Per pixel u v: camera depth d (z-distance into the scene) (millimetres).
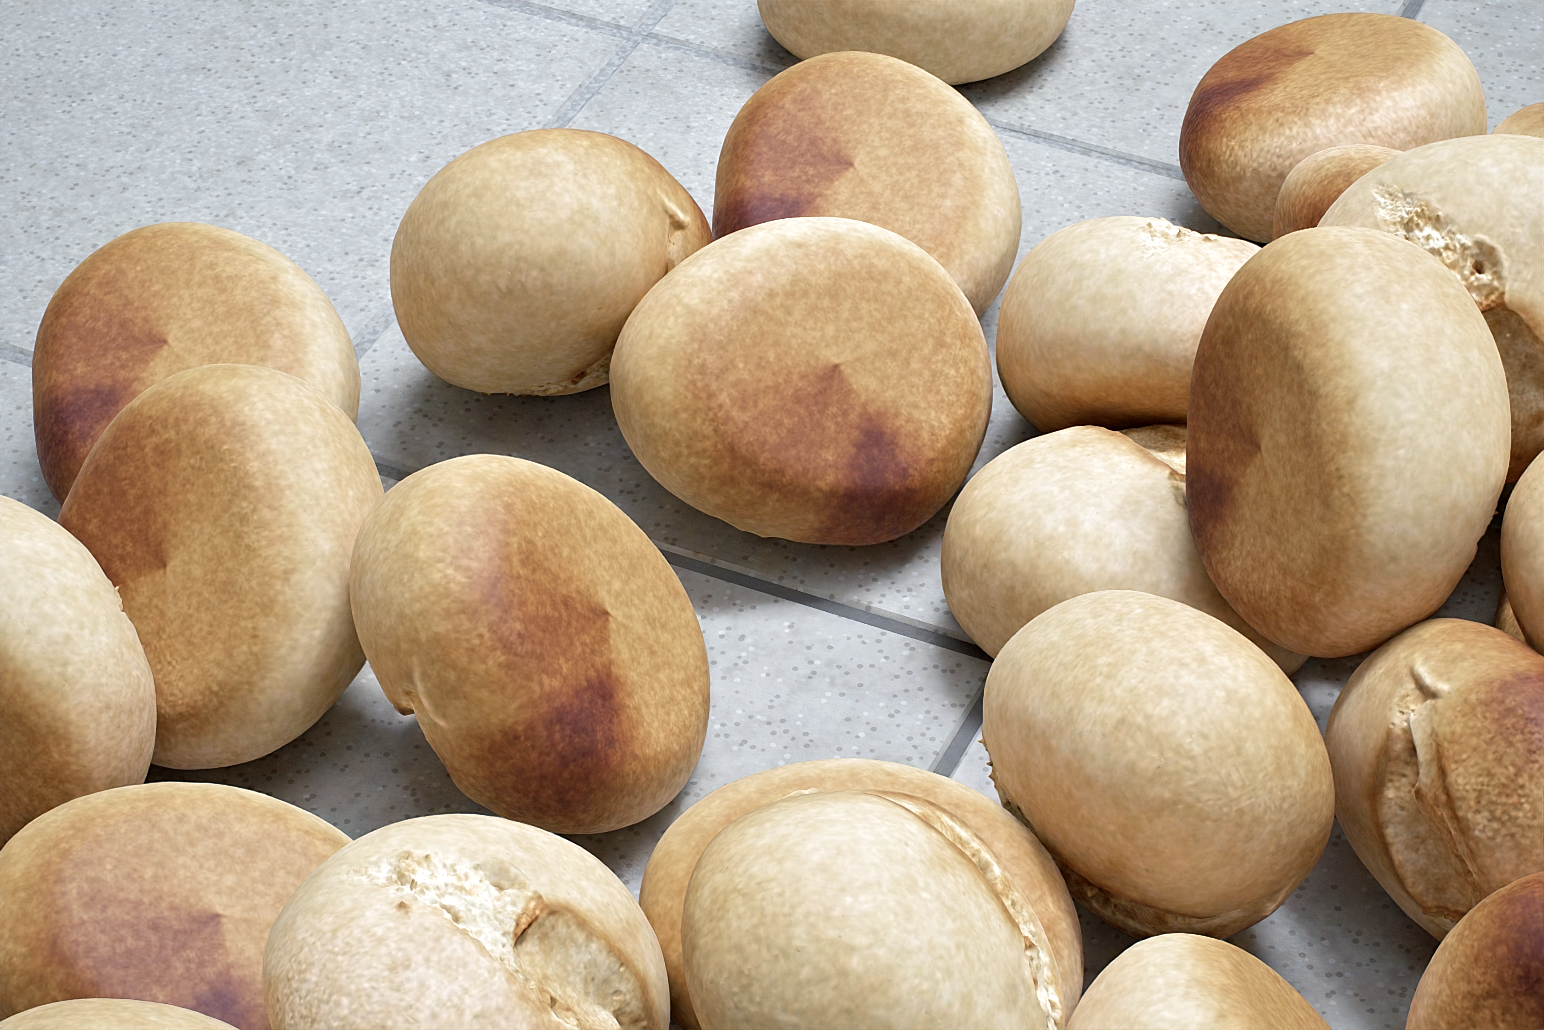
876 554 927
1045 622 796
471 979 710
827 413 899
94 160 1059
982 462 954
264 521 838
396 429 966
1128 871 776
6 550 808
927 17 1051
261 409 847
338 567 842
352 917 716
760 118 981
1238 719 761
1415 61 970
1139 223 903
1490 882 769
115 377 911
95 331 920
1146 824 764
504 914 725
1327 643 812
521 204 901
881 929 676
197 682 842
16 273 1019
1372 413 789
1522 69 1086
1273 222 942
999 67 1069
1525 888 737
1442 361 793
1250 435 818
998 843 781
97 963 754
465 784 825
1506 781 762
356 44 1102
